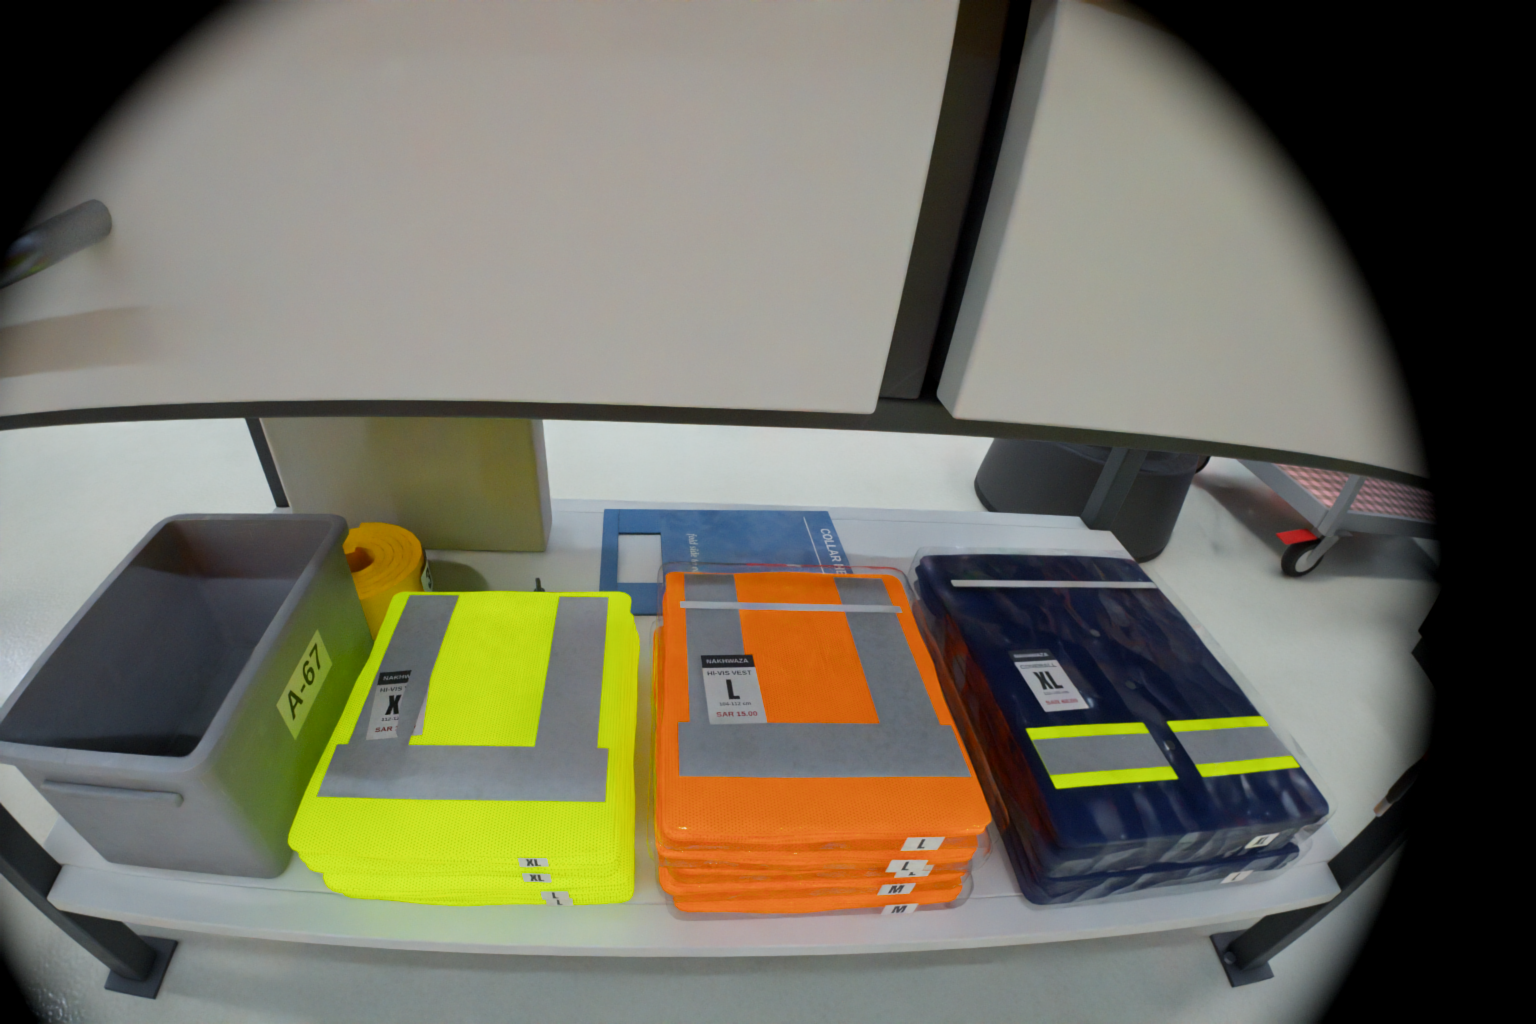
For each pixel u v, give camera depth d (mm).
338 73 134
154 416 206
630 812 541
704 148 148
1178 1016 619
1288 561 1220
